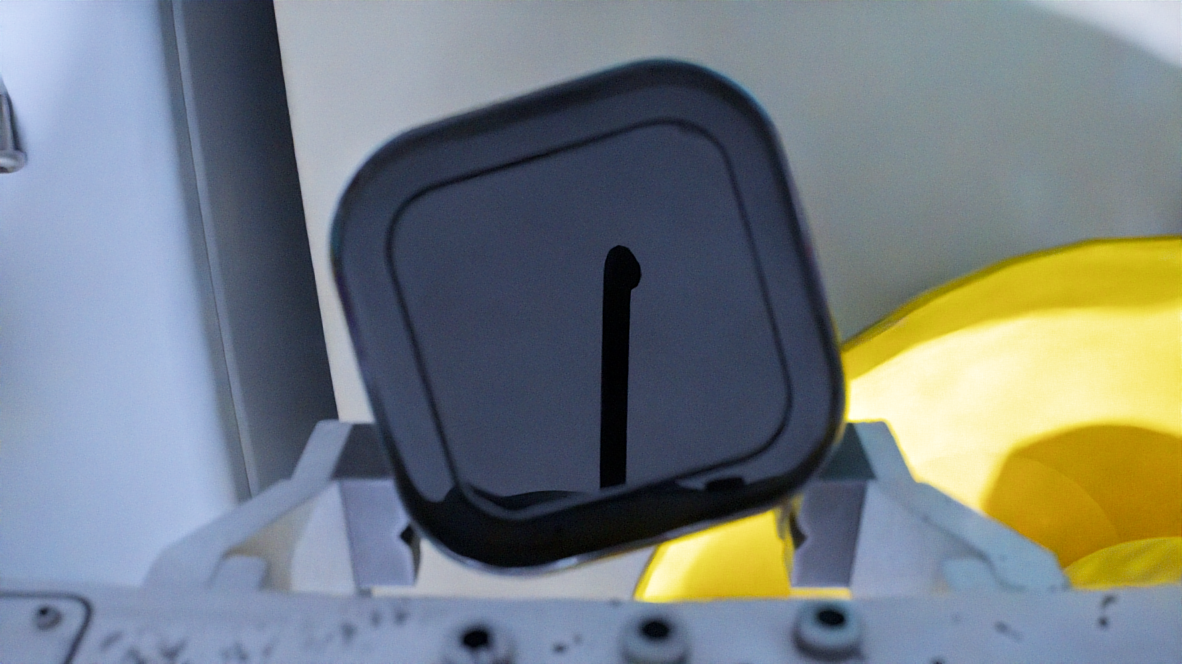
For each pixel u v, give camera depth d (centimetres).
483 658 7.8
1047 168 21.8
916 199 22.0
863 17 21.6
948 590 9.8
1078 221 21.9
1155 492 21.1
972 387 20.2
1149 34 21.4
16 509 23.3
